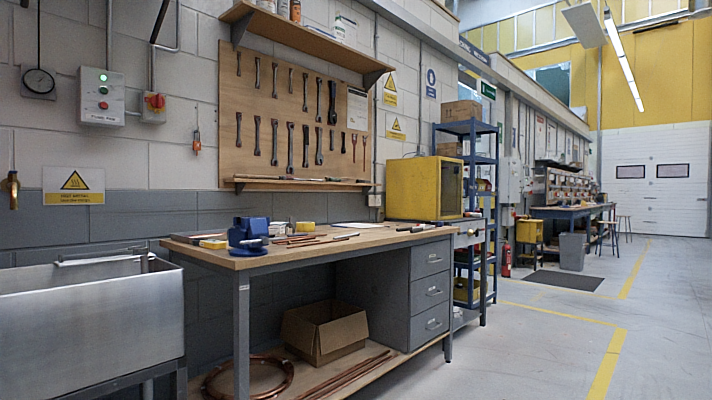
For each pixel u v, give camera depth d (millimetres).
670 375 2128
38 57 1286
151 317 1100
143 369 1090
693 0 7842
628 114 9909
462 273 4838
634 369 2203
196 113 1746
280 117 2090
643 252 6650
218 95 1816
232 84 1860
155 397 1628
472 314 2884
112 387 1025
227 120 1844
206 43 1772
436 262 2130
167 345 1137
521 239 5148
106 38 1431
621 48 4971
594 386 2006
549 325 2943
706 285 4248
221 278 1858
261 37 2005
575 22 8793
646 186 9607
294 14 1984
